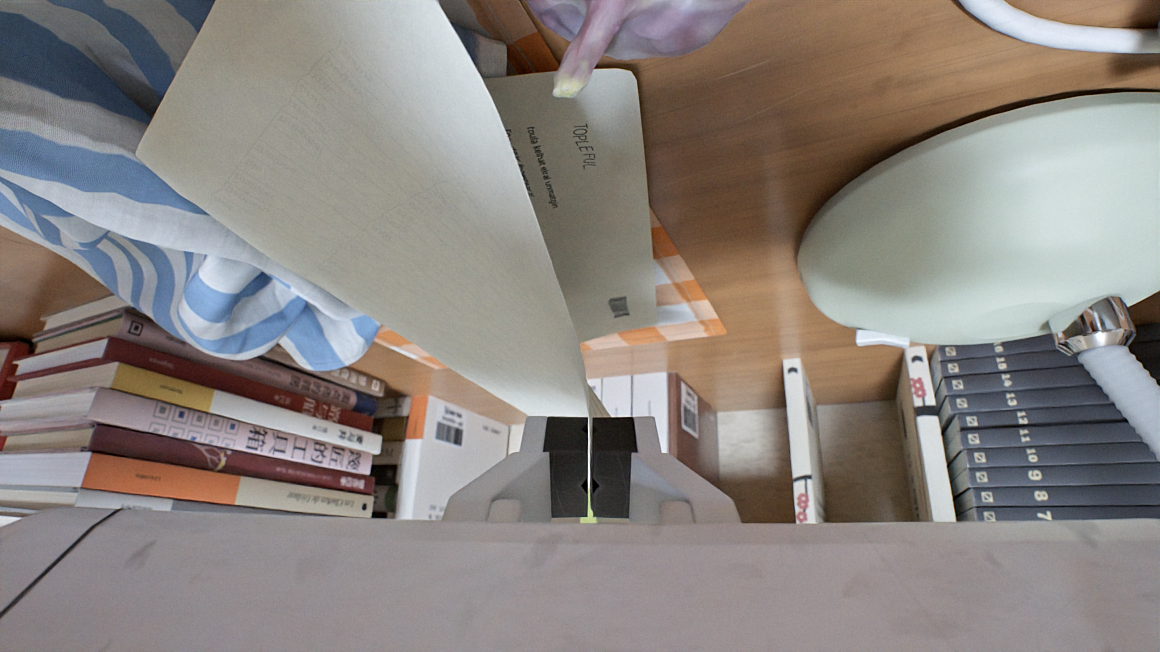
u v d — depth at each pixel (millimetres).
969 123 166
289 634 66
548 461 118
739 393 482
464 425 585
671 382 430
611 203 207
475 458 595
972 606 68
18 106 138
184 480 326
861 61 155
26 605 69
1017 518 304
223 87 130
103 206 159
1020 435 316
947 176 166
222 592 72
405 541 81
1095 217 158
